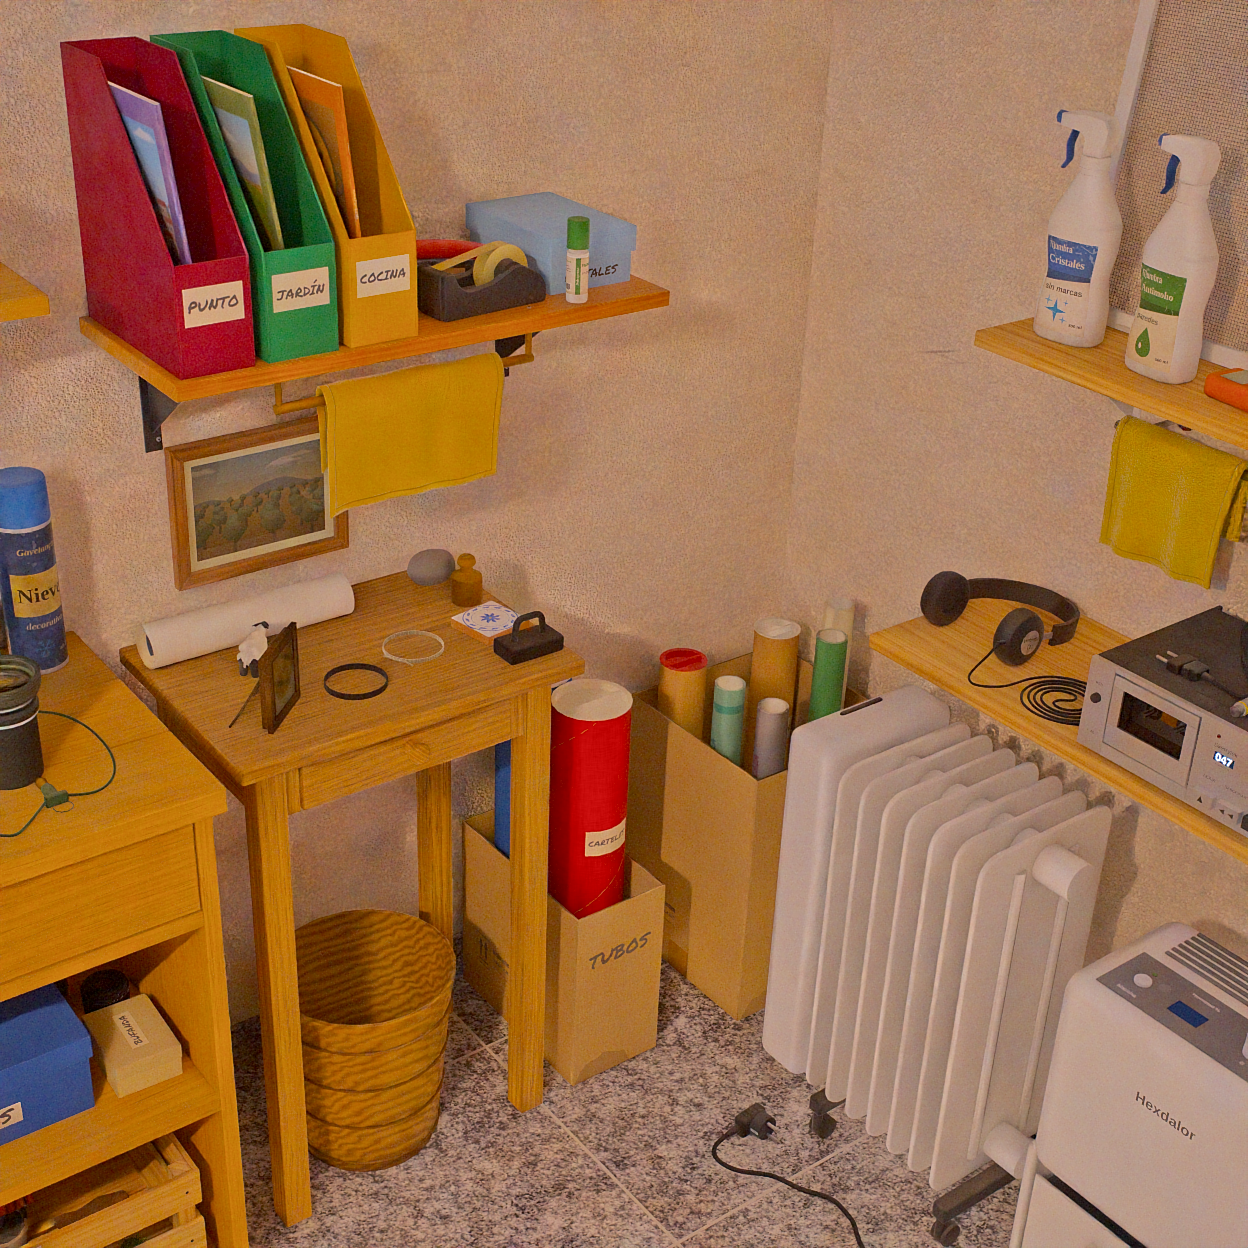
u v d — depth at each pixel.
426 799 2.520
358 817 2.558
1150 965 2.041
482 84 2.201
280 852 2.068
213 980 1.959
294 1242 2.311
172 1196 2.079
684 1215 2.377
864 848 2.263
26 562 1.973
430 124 2.179
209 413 2.152
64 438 2.051
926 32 2.374
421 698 2.104
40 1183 1.925
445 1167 2.438
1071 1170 2.099
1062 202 2.056
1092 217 2.030
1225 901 2.341
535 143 2.284
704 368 2.621
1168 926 2.115
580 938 2.466
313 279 1.878
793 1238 2.349
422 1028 2.325
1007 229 2.348
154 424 2.098
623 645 2.750
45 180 1.919
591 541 2.621
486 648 2.219
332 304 1.905
